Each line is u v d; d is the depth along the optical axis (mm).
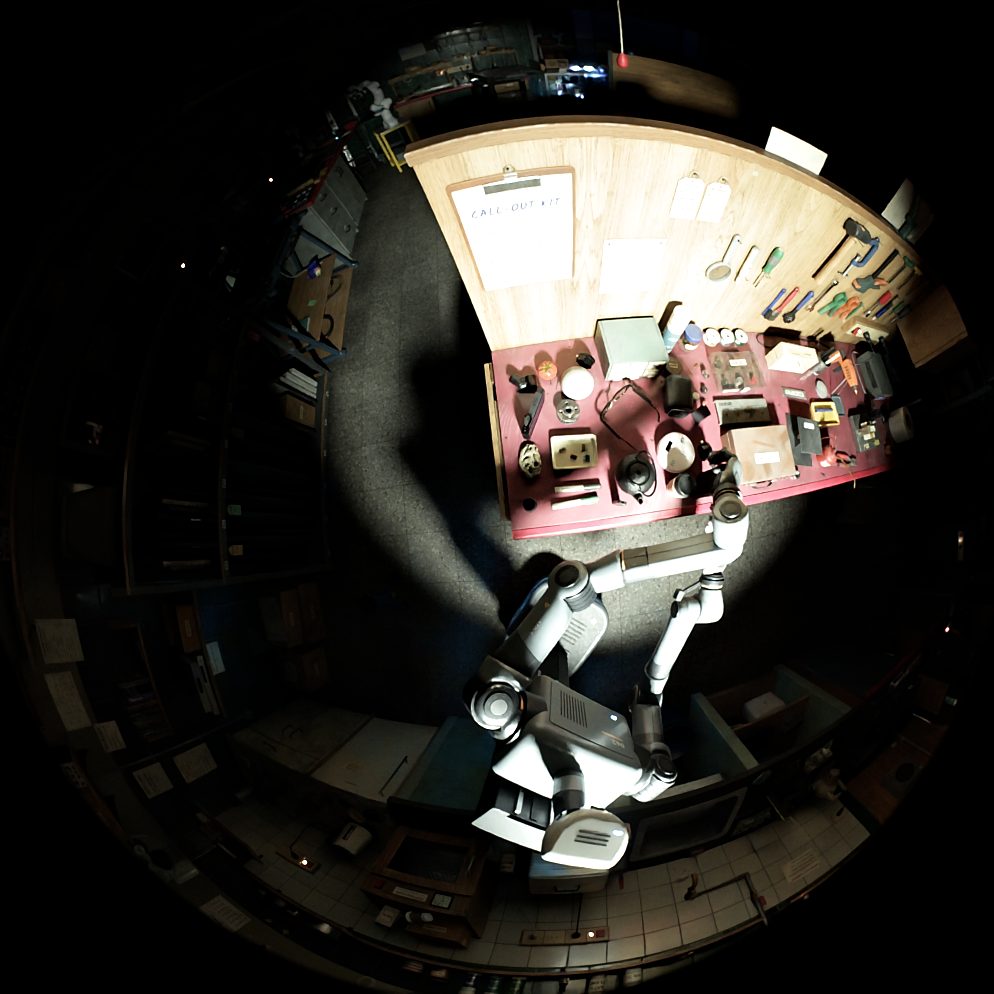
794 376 758
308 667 1684
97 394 499
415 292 2075
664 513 820
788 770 513
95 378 477
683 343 844
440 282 2045
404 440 1932
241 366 1786
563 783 380
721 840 506
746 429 723
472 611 1732
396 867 604
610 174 346
